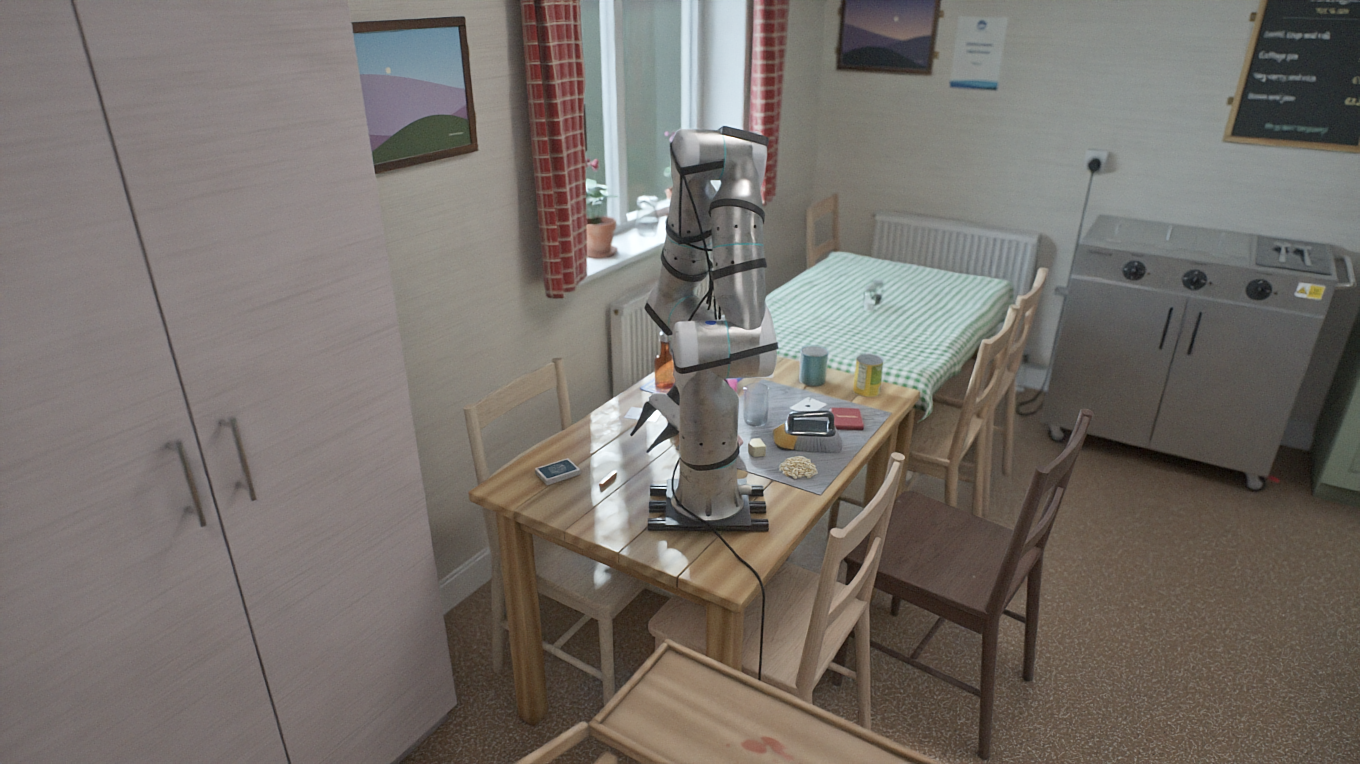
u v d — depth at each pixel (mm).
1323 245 3219
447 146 2232
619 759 2174
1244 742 2221
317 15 1452
